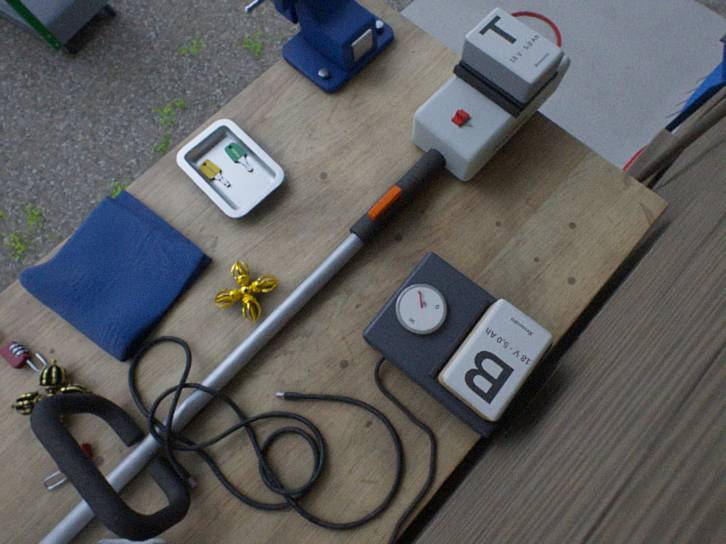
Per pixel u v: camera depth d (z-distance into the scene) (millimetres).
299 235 630
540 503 335
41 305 609
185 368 549
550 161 655
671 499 222
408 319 521
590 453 328
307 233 631
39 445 555
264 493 531
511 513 364
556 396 488
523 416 535
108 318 573
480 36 557
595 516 265
